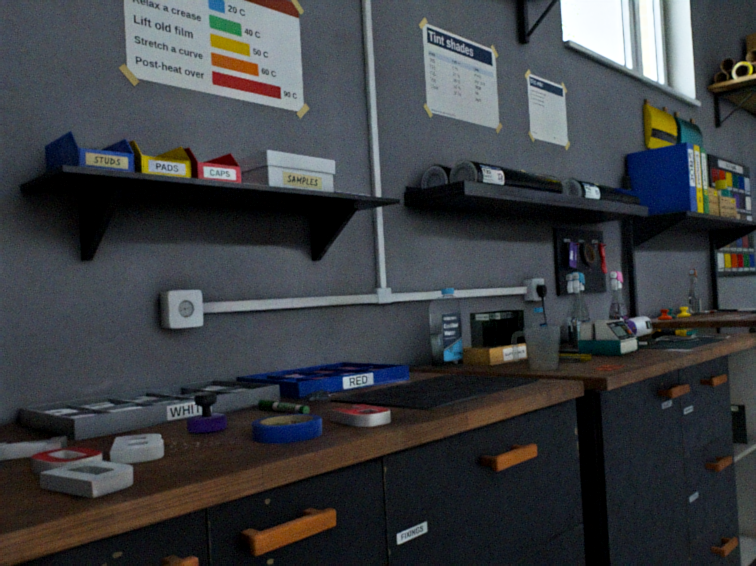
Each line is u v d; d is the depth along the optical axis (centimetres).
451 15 233.5
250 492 81.3
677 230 373.5
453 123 231.1
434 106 223.9
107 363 140.8
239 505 82.4
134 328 145.4
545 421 134.1
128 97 147.2
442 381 150.0
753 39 470.5
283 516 87.0
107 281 141.7
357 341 193.0
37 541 63.9
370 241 199.0
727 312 360.0
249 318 166.9
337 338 187.5
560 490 136.8
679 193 308.6
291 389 140.2
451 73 231.6
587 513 164.0
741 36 480.6
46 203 133.7
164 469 83.6
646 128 346.4
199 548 78.2
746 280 459.0
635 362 187.3
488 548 118.3
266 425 96.9
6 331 127.3
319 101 187.4
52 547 64.8
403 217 210.0
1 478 83.6
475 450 117.1
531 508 128.8
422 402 121.9
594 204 251.5
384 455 100.9
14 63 130.8
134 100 148.2
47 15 135.8
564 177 284.9
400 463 103.3
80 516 66.9
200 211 158.6
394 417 111.0
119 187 126.5
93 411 120.0
